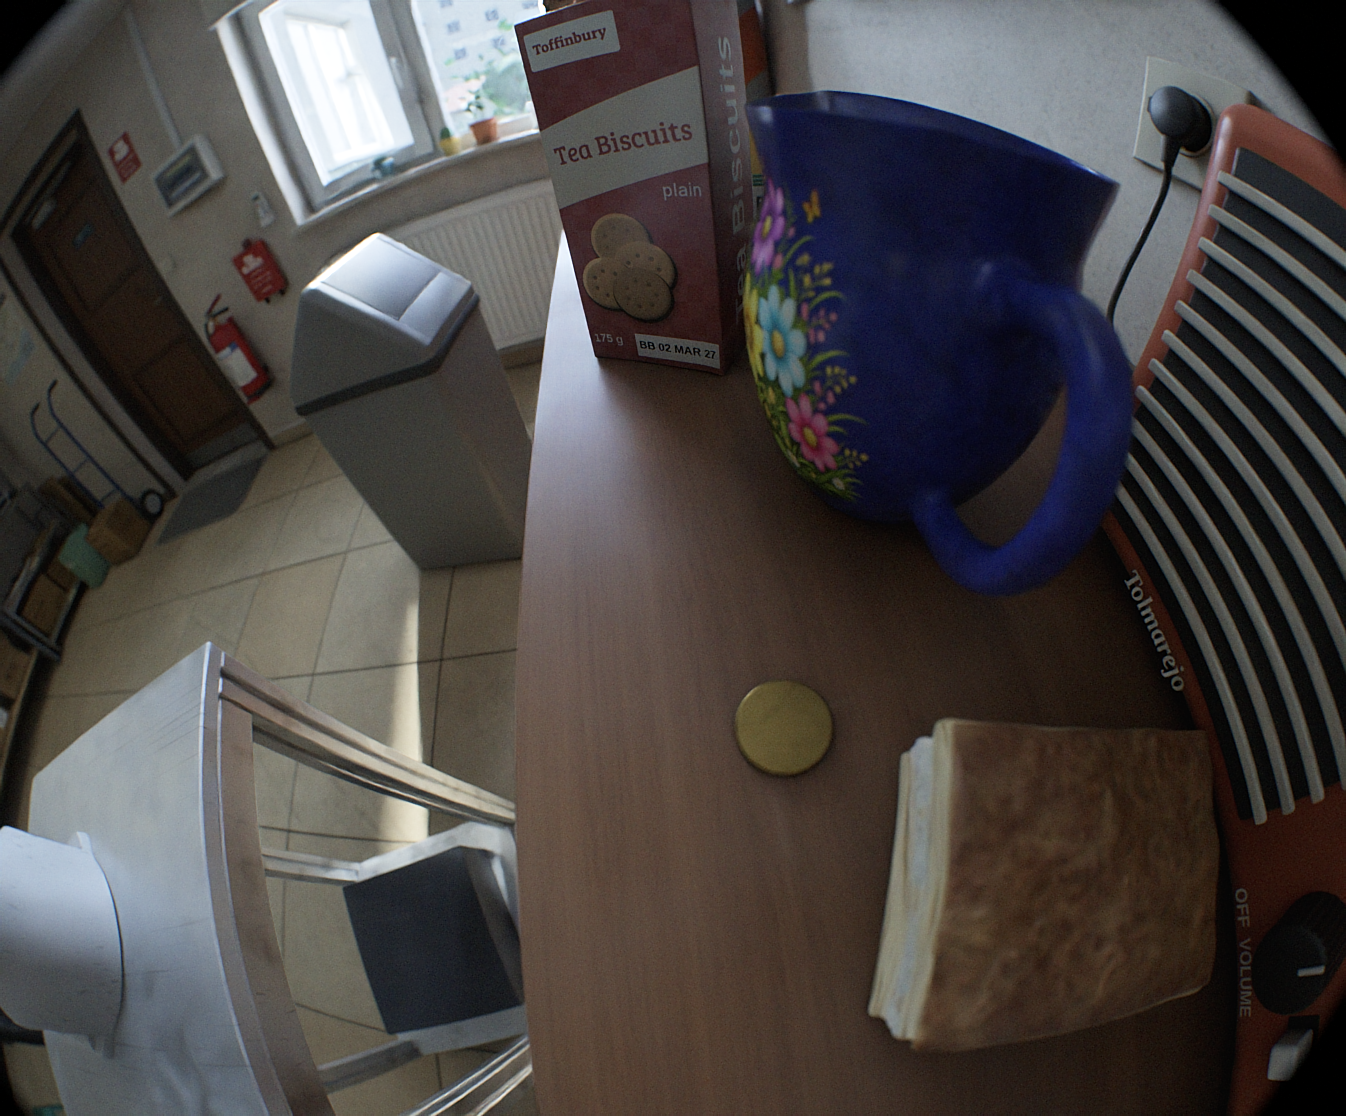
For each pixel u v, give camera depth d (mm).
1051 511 58
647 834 108
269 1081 104
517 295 1542
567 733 126
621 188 148
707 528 159
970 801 71
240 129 781
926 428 93
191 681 242
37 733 1208
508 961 555
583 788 117
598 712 128
